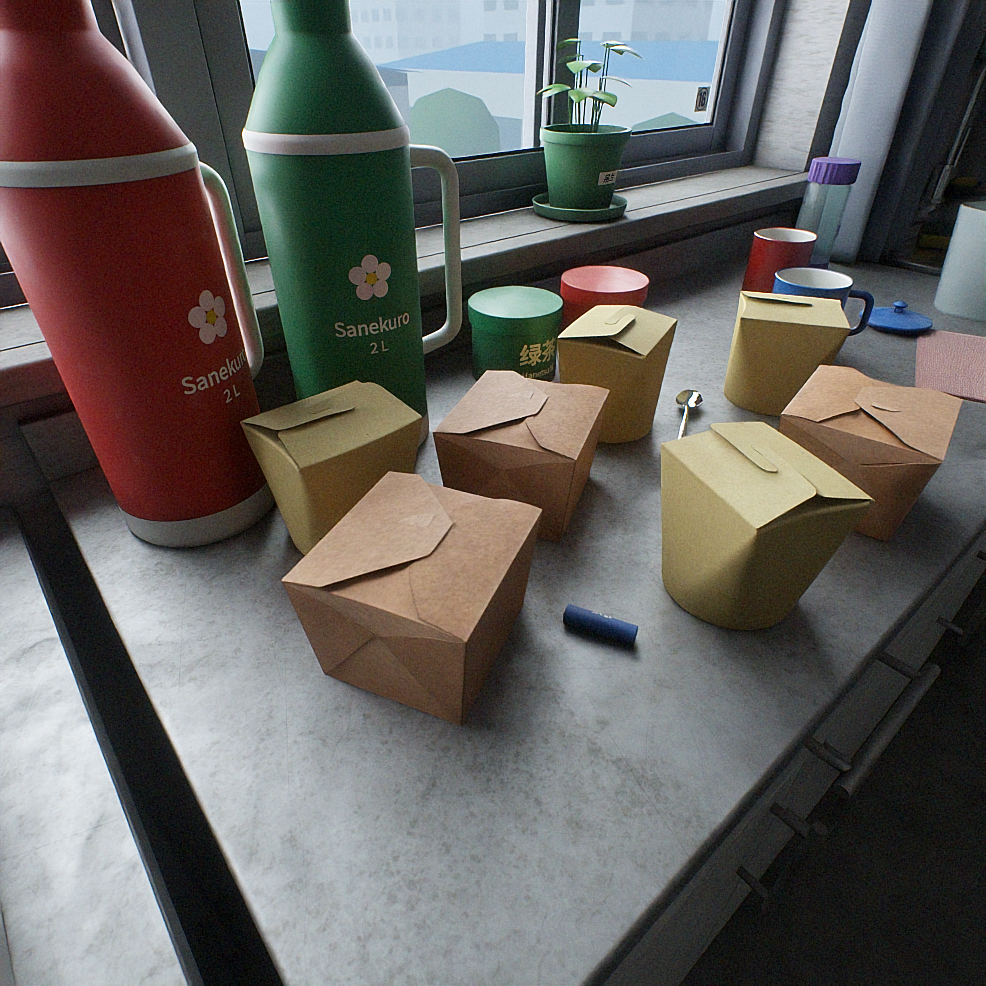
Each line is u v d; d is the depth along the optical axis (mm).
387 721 367
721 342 829
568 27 864
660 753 351
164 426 429
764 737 359
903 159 1018
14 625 428
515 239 797
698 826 318
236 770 343
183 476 454
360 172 444
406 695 368
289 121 425
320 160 432
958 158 1544
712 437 422
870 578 465
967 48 955
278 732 362
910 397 507
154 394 414
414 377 568
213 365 432
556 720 368
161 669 398
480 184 888
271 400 672
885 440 461
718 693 383
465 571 342
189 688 386
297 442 419
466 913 286
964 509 533
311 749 353
